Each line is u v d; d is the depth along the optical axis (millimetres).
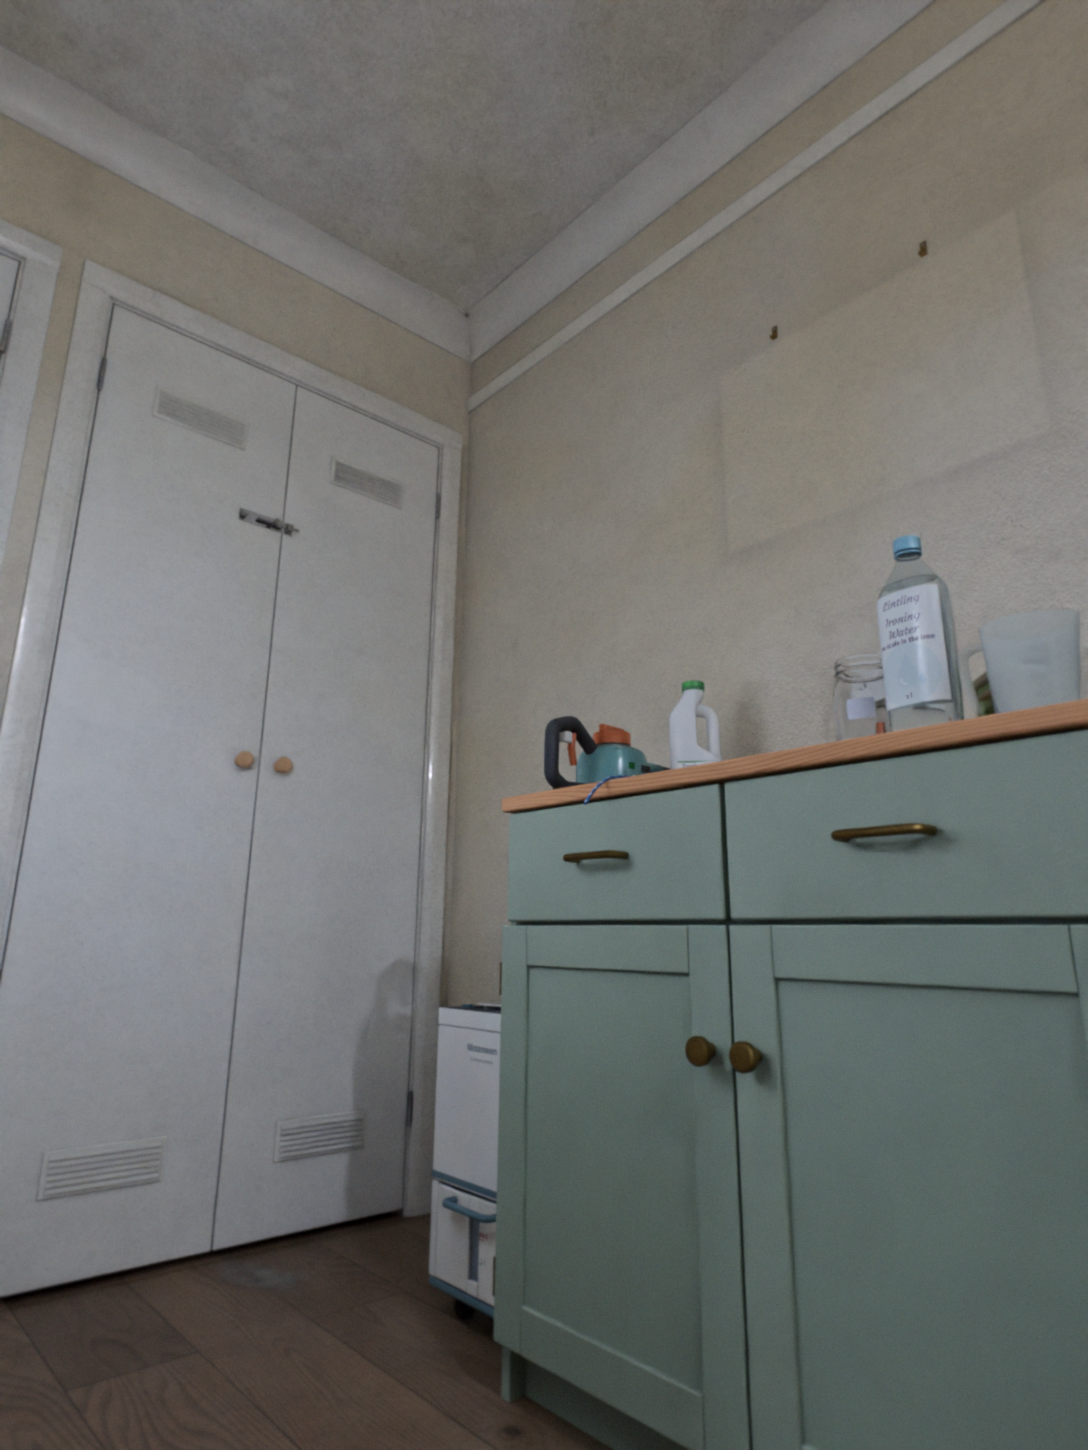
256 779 1980
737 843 1072
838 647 1539
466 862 2247
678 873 1133
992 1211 797
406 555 2385
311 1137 1904
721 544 1789
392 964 2118
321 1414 1179
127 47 1828
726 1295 974
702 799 1126
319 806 2071
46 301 1859
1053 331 1354
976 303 1460
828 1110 931
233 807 1933
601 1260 1122
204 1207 1740
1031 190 1423
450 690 2376
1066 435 1311
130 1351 1349
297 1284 1615
